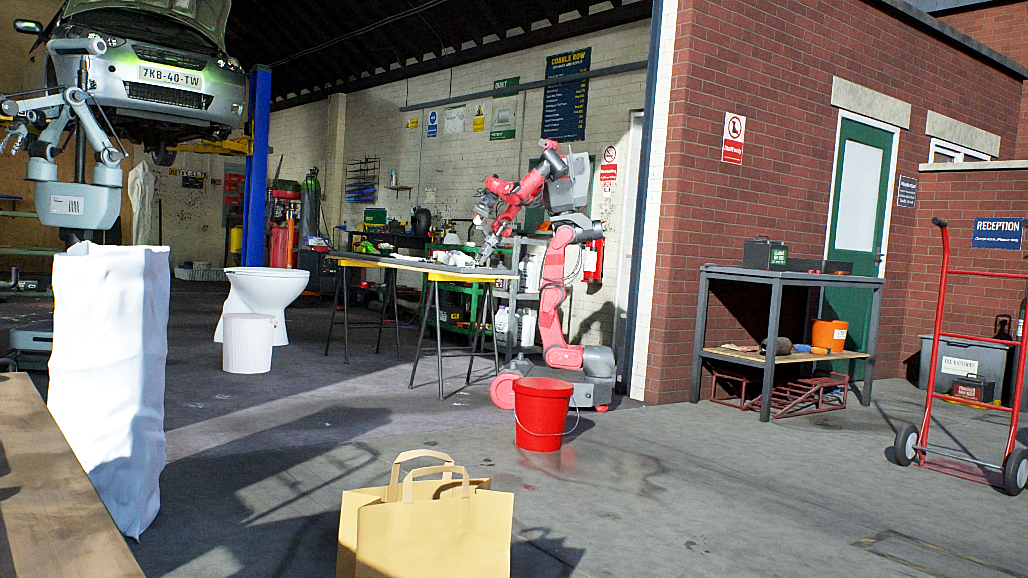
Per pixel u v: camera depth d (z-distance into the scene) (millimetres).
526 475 2950
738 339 4930
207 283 10767
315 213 9765
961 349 5584
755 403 4768
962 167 5961
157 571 1931
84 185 4171
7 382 1234
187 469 2731
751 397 4965
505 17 7197
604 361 4199
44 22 10351
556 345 4236
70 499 755
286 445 3119
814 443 3820
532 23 7043
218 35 7746
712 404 4635
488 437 3477
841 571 2245
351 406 3893
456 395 4353
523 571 2087
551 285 4189
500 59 7429
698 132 4473
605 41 6280
